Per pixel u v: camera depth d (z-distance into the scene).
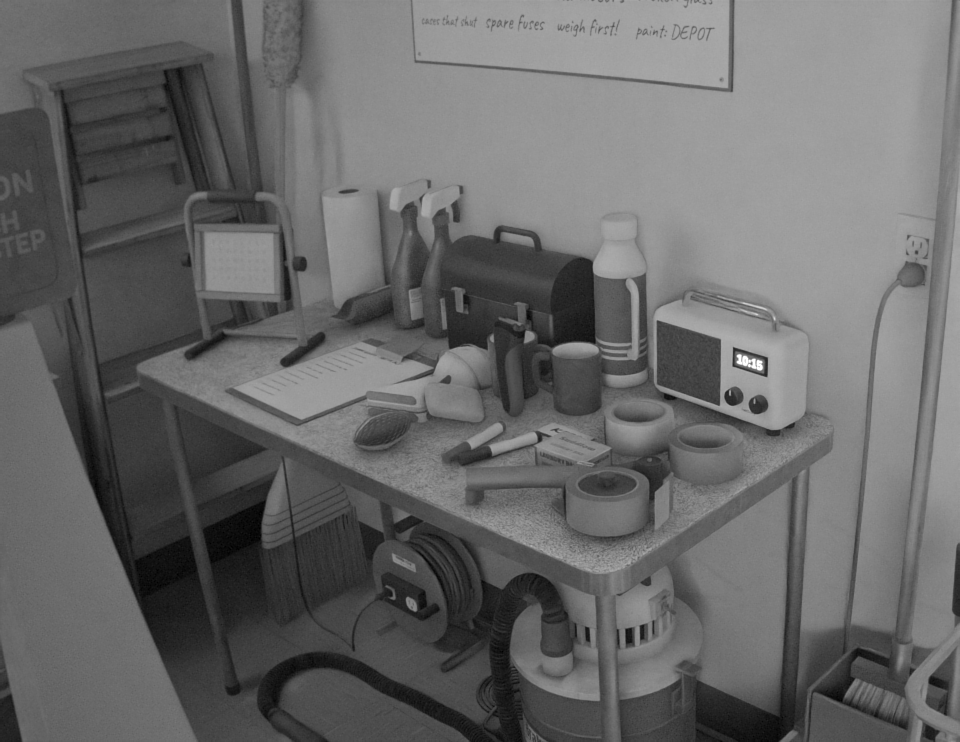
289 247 1.946
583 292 1.928
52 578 1.424
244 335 2.106
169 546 2.688
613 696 1.517
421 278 2.131
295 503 2.506
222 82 2.463
